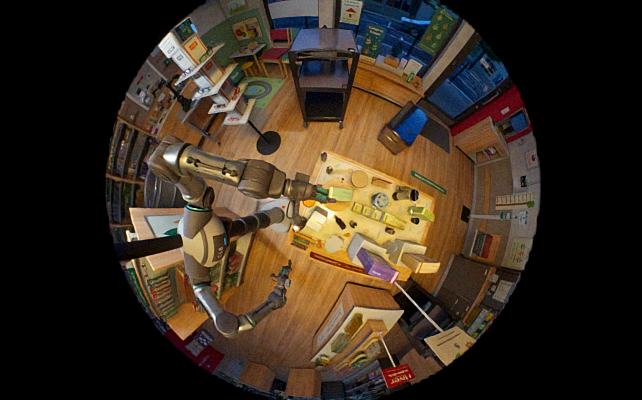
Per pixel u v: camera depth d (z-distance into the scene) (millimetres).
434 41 590
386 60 1160
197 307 520
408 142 1255
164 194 807
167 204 874
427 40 644
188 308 464
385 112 1693
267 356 1070
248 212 1496
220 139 1640
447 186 1543
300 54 629
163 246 169
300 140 1620
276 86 1765
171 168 126
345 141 1619
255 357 1028
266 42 1364
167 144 121
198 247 269
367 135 1633
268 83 1782
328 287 1371
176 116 931
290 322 1273
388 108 1706
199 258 268
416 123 1297
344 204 697
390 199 745
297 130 1640
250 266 1398
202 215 298
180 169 130
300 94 1057
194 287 225
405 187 653
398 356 918
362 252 517
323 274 1398
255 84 1788
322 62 1046
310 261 1421
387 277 380
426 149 1619
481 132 963
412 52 956
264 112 1690
